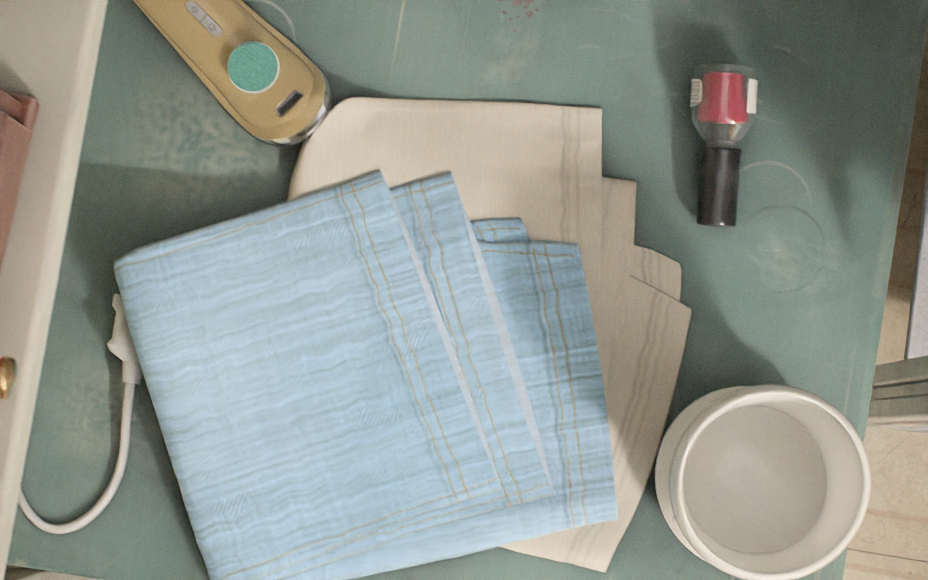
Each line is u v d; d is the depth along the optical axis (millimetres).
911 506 1832
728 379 1021
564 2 1034
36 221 657
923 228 1616
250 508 997
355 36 1034
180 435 991
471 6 1035
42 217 657
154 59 1034
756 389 913
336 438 1004
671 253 1026
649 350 1018
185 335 987
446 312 1009
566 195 1019
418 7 1035
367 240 1010
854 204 1027
